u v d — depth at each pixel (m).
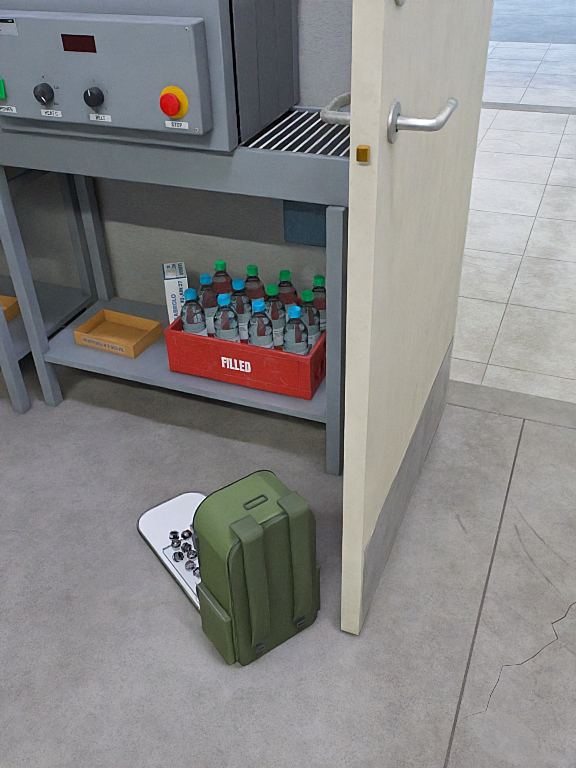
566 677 1.410
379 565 1.555
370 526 1.377
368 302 1.051
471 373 2.240
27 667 1.466
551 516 1.750
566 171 3.606
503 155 3.826
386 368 1.232
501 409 2.090
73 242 2.245
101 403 2.176
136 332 2.143
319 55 1.722
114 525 1.772
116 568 1.664
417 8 0.966
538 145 3.934
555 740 1.312
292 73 1.696
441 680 1.413
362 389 1.141
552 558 1.646
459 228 1.693
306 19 1.689
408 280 1.261
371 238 0.995
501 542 1.689
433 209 1.347
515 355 2.311
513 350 2.335
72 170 1.694
